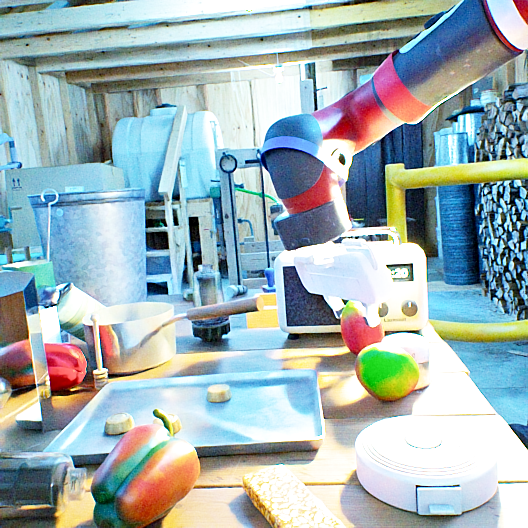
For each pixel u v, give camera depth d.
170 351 0.882
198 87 6.740
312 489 0.493
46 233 1.370
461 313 3.945
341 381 0.745
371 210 6.664
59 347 0.785
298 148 0.715
